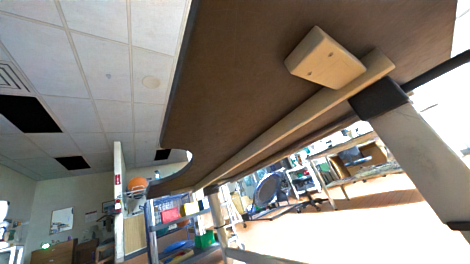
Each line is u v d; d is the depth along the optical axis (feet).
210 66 0.694
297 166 13.379
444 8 0.808
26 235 13.350
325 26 0.684
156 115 11.557
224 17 0.525
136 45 6.730
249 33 0.605
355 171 12.312
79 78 7.290
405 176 7.870
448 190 0.962
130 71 7.728
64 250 13.196
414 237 2.867
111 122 10.761
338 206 6.488
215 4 0.482
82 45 6.134
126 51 6.831
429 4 0.751
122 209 11.449
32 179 14.590
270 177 9.650
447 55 1.358
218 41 0.597
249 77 0.839
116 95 8.815
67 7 5.053
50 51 5.995
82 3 5.073
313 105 1.265
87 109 9.099
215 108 1.015
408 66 1.322
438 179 0.991
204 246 4.955
